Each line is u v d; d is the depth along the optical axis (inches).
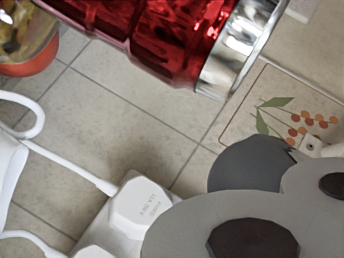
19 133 19.17
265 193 3.14
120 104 26.39
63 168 24.39
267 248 2.74
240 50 11.43
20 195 23.48
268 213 2.99
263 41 14.10
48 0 12.34
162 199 22.15
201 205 3.04
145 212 21.77
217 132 26.71
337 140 27.82
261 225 2.87
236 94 27.92
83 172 22.46
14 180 19.65
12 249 22.41
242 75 13.93
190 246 2.77
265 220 2.91
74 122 25.51
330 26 31.69
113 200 21.82
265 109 27.84
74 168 22.46
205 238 2.82
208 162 25.88
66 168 24.42
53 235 22.98
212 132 26.66
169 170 25.32
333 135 27.91
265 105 27.93
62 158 22.38
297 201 3.08
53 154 22.27
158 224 2.91
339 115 28.55
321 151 26.77
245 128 27.11
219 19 11.33
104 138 25.43
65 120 25.47
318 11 32.04
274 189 5.58
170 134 26.17
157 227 2.89
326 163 5.70
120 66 27.37
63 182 24.10
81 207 23.75
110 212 21.86
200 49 11.60
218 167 6.08
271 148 5.96
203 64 11.74
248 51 11.41
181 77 12.20
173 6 11.32
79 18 12.27
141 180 22.35
